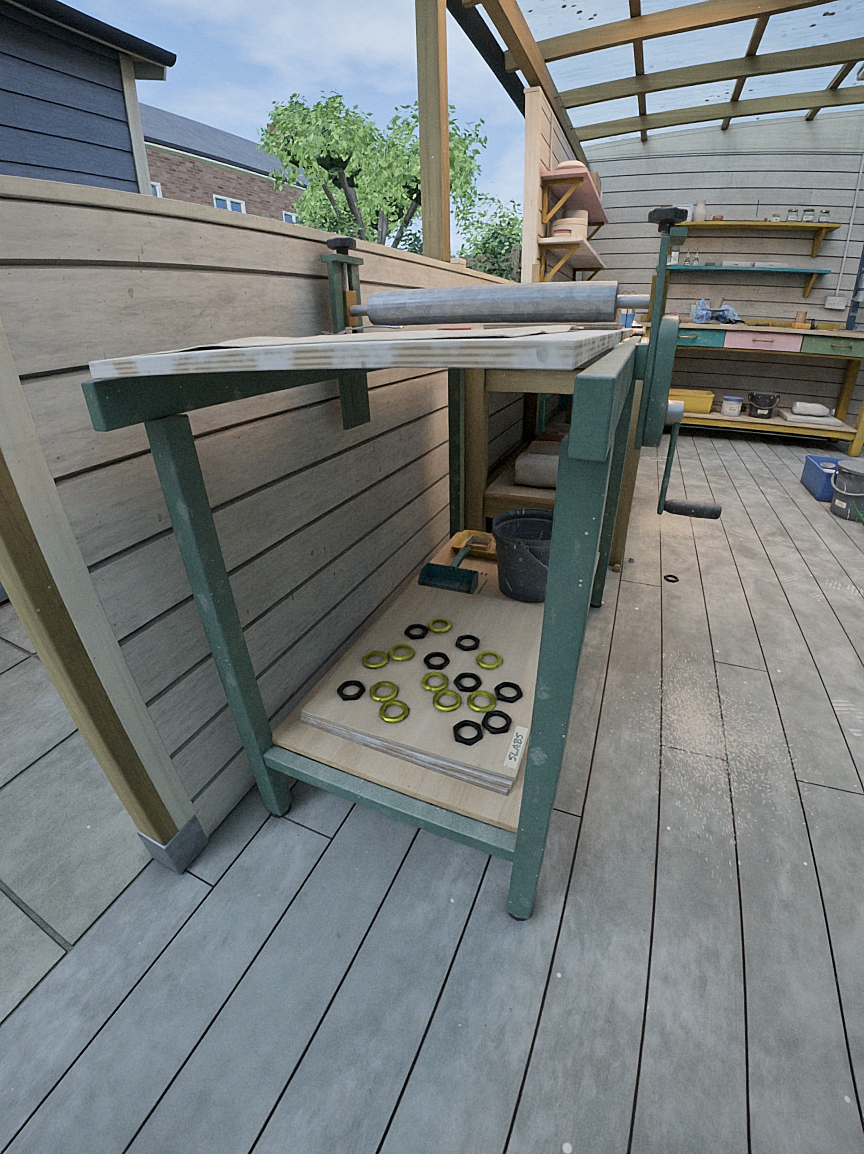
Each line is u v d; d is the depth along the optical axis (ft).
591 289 2.368
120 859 2.695
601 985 2.077
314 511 3.335
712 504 2.671
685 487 8.601
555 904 2.448
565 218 8.517
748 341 10.545
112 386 1.585
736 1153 1.457
